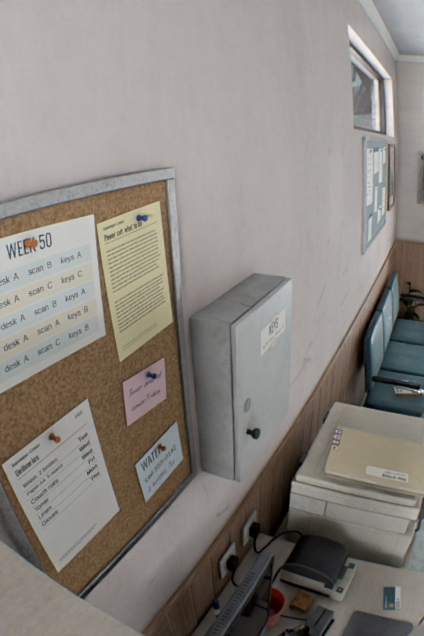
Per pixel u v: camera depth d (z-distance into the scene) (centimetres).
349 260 190.7
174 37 57.9
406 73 325.3
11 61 35.3
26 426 43.9
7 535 42.8
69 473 50.5
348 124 165.0
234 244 86.0
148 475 66.8
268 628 94.1
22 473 43.4
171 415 71.3
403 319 354.1
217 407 78.4
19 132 38.8
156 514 70.0
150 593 74.6
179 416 73.6
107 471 57.4
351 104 168.1
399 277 397.9
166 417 69.9
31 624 11.9
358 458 118.7
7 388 41.1
